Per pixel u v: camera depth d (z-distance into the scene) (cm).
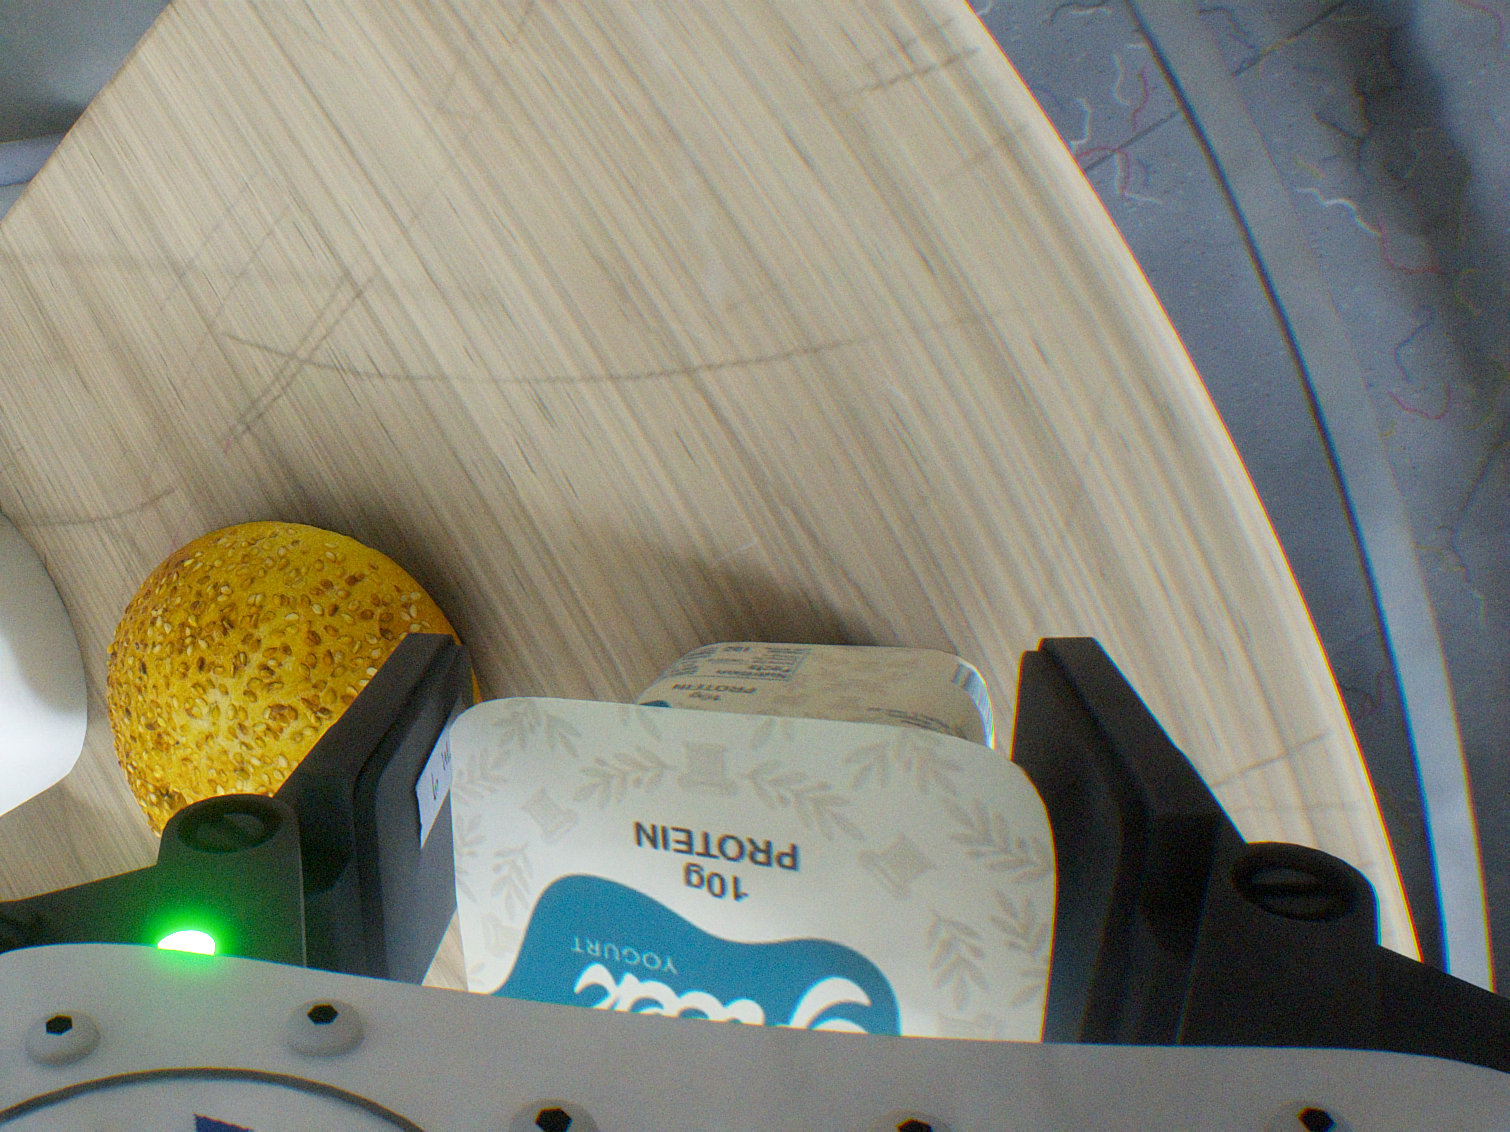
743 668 12.2
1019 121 9.9
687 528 14.0
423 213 15.6
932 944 8.0
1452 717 45.6
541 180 14.2
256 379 18.7
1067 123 66.8
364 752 9.7
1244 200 50.8
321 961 9.0
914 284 11.2
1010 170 10.1
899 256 11.2
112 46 85.7
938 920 7.9
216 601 16.7
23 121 75.0
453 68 14.6
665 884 9.9
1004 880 7.5
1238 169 50.6
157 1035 5.5
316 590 16.0
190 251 18.9
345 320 17.1
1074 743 7.6
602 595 15.2
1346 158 52.8
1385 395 54.1
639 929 10.2
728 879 9.4
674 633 14.5
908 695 10.4
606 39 13.0
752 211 12.3
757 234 12.4
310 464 18.3
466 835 11.6
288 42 16.3
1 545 24.2
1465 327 48.8
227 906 8.0
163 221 19.2
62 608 24.2
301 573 16.3
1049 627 10.9
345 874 9.3
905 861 8.1
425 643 12.2
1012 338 10.5
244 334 18.6
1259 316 60.0
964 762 7.6
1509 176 44.2
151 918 8.0
